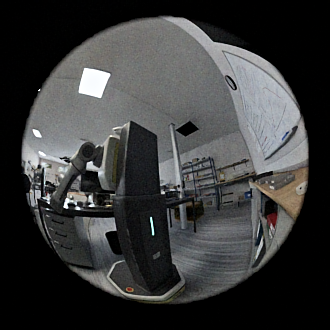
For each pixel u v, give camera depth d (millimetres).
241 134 2441
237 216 1301
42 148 1341
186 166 3738
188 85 1252
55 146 1870
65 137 1761
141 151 404
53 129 1127
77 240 256
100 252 494
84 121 1580
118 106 1540
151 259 216
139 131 425
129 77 984
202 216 2038
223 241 708
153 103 1645
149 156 439
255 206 599
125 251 210
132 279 151
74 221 341
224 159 2900
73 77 418
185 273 326
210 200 3005
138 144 399
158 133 2719
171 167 4886
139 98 1470
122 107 1594
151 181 404
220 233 956
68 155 2948
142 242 236
